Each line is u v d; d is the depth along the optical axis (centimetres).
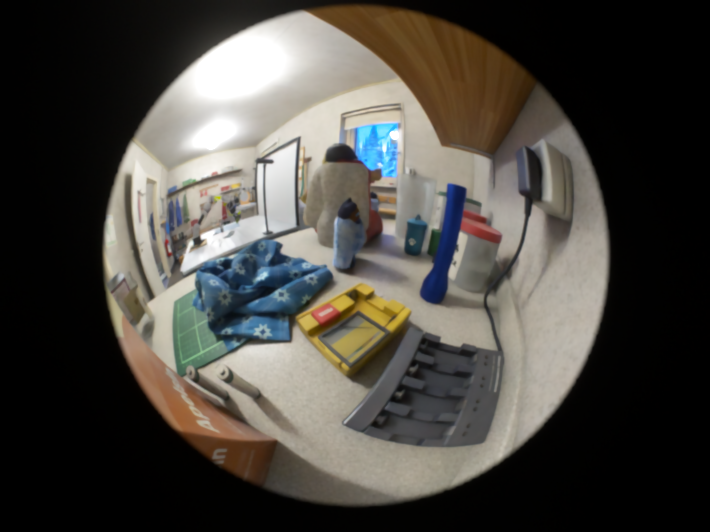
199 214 212.2
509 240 19.0
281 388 7.8
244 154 259.6
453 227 14.8
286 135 192.3
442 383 7.2
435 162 100.6
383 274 25.2
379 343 11.1
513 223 17.2
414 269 26.9
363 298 17.3
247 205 219.5
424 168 108.8
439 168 100.9
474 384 5.2
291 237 39.4
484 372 5.8
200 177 173.5
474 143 25.6
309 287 19.0
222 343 9.4
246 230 99.6
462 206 13.6
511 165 13.8
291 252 31.1
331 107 127.2
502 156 17.8
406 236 32.0
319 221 32.7
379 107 103.8
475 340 11.8
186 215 167.2
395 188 132.3
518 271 13.1
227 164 230.9
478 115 10.7
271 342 12.1
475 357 7.6
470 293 19.9
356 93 101.0
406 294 20.6
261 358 10.0
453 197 13.5
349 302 15.6
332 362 10.4
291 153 89.0
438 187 108.4
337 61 36.5
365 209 30.8
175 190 103.2
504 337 9.3
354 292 17.1
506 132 9.0
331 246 33.7
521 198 12.5
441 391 6.3
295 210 102.2
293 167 92.3
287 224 111.3
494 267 23.2
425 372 8.6
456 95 8.3
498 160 21.9
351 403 7.5
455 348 9.8
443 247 16.3
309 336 12.1
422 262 29.4
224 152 202.7
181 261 159.0
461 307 17.3
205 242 74.6
